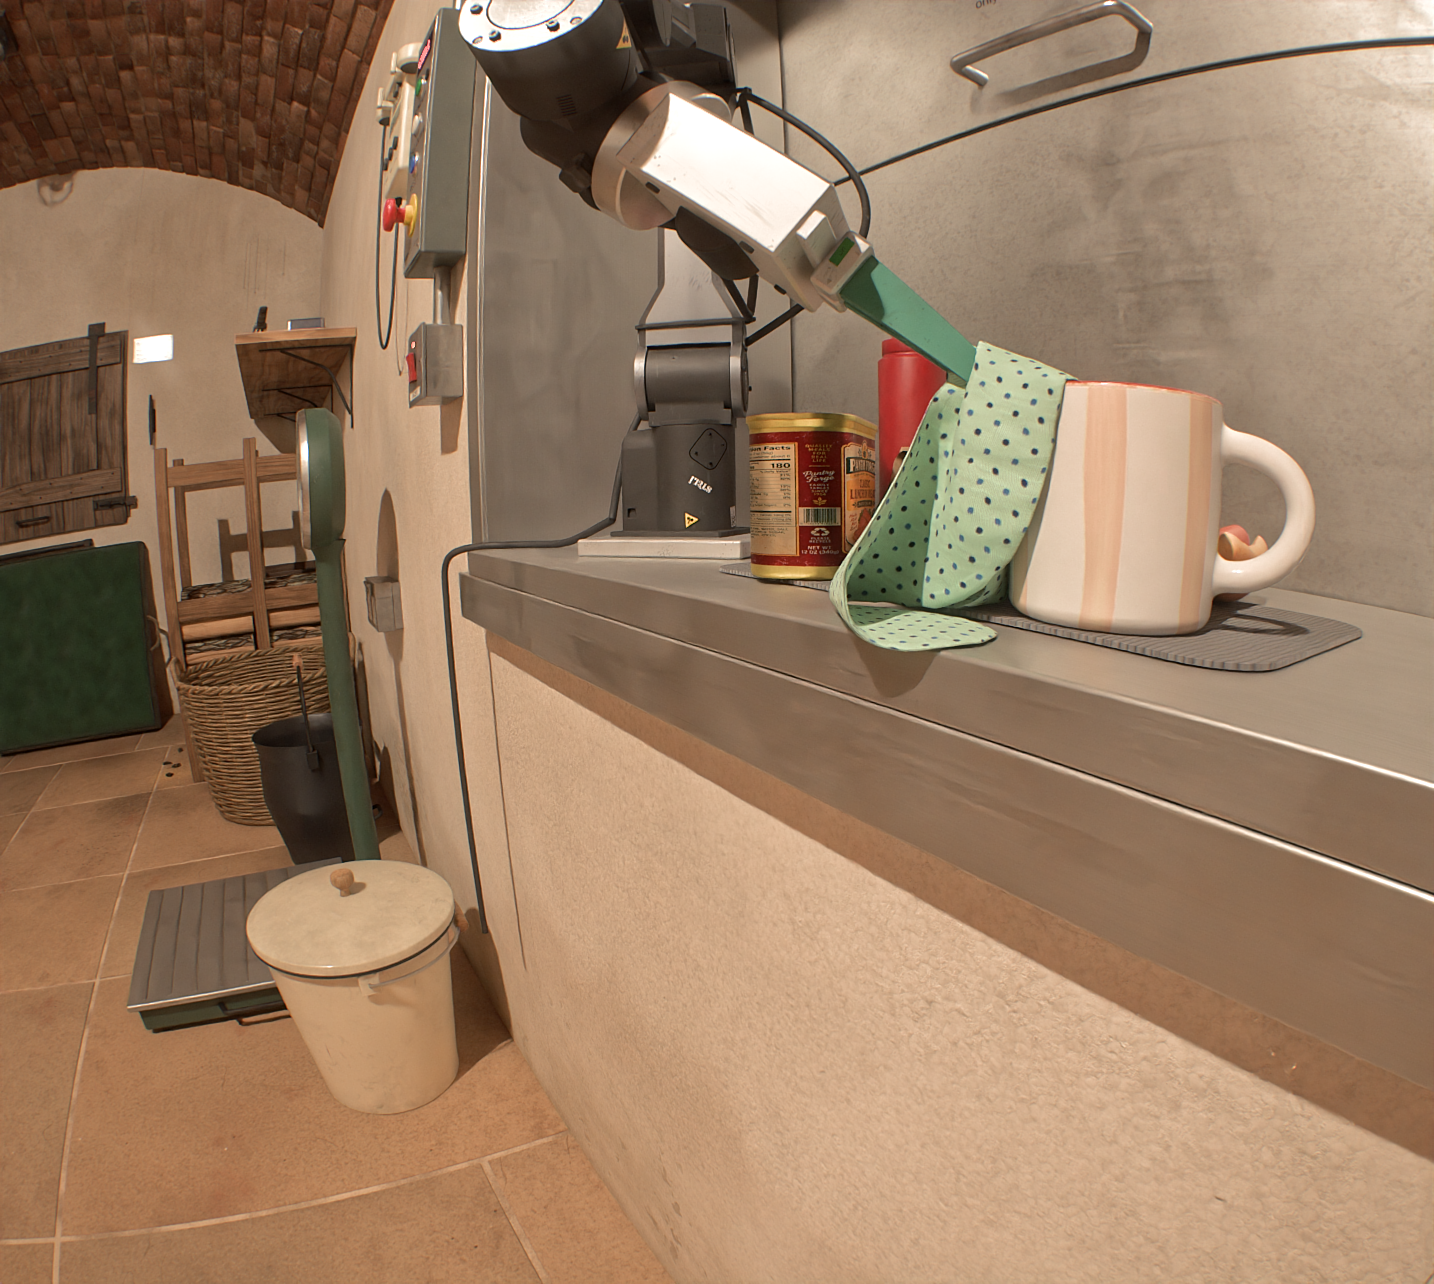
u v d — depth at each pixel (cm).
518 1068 101.0
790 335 84.1
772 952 40.3
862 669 26.8
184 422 259.0
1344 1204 13.8
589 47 21.0
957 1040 28.8
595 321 72.2
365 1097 87.6
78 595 236.4
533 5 19.8
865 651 26.5
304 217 261.7
